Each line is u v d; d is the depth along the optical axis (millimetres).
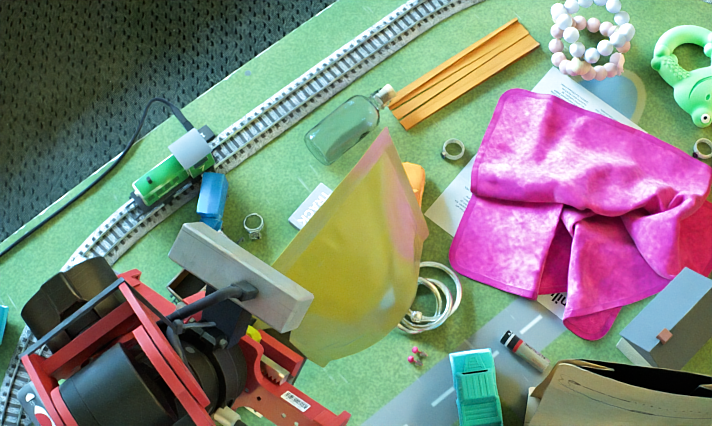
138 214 1004
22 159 1823
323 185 1003
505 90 1050
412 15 1075
